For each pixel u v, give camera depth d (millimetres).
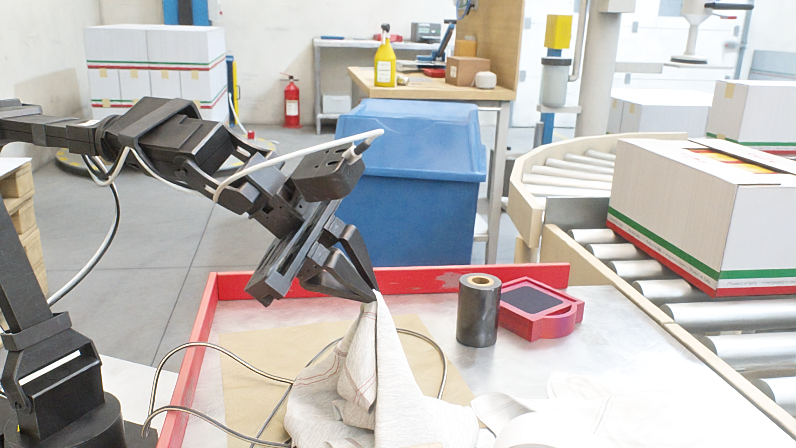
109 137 574
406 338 916
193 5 5927
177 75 4406
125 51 4307
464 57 3000
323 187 501
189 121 564
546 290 1025
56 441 713
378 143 1983
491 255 3048
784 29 7473
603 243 1402
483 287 877
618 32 2744
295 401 742
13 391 693
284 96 6634
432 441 604
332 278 605
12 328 716
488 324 890
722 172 1093
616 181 1391
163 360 774
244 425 711
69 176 4473
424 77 3263
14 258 721
